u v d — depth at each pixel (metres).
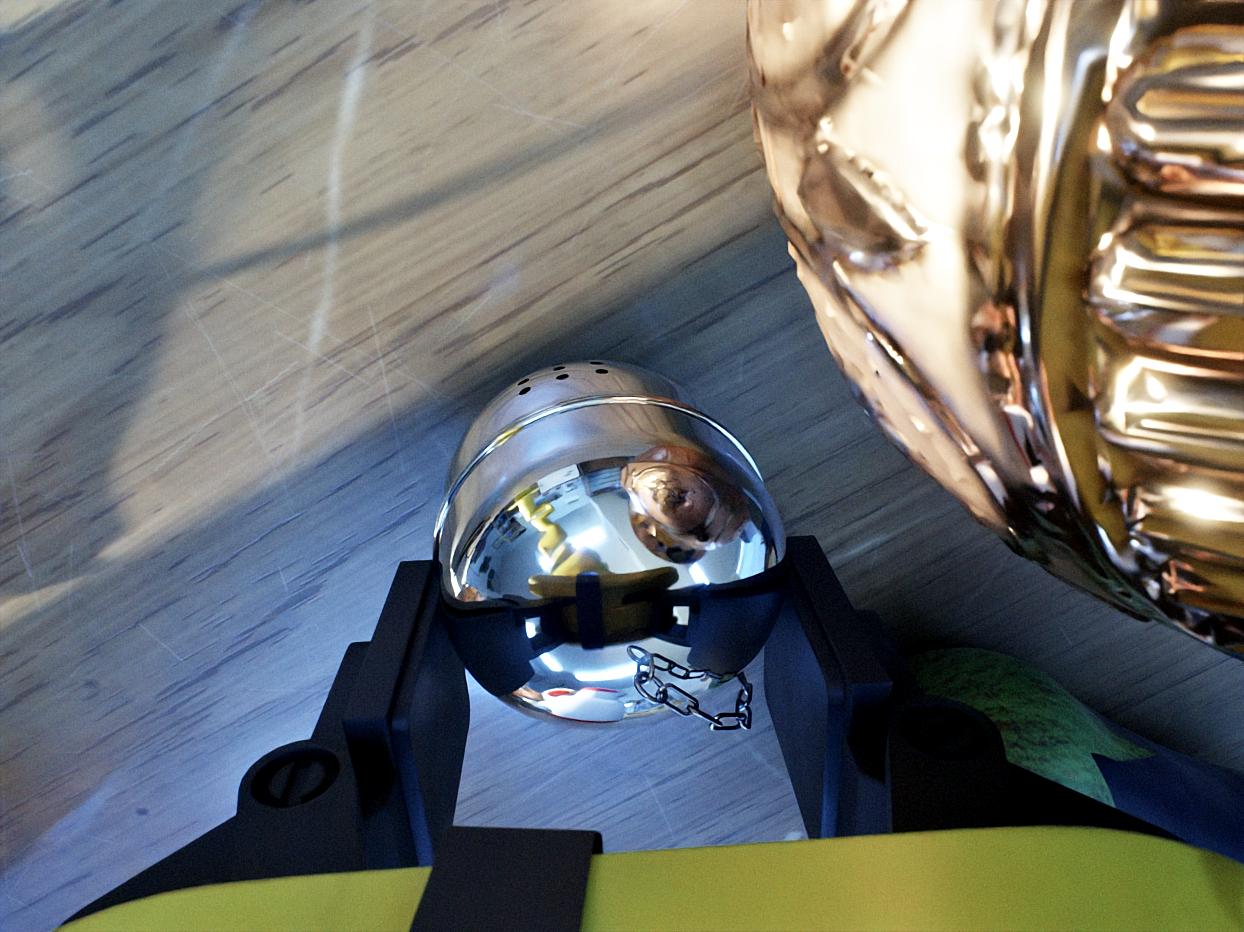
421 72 0.123
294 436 0.150
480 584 0.111
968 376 0.059
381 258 0.136
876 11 0.050
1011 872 0.062
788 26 0.059
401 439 0.154
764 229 0.147
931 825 0.085
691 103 0.133
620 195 0.139
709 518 0.110
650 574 0.107
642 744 0.213
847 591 0.198
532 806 0.217
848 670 0.104
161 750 0.182
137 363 0.137
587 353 0.153
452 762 0.128
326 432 0.150
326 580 0.167
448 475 0.132
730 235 0.146
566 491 0.107
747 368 0.161
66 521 0.149
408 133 0.127
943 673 0.187
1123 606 0.078
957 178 0.050
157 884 0.089
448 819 0.122
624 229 0.142
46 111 0.116
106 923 0.062
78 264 0.127
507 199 0.135
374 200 0.131
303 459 0.152
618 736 0.209
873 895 0.061
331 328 0.141
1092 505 0.059
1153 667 0.240
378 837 0.098
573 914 0.059
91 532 0.151
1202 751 0.270
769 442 0.171
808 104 0.059
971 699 0.178
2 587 0.153
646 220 0.142
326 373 0.145
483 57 0.124
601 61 0.127
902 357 0.065
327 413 0.148
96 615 0.161
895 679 0.114
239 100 0.120
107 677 0.169
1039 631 0.221
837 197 0.059
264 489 0.154
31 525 0.148
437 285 0.140
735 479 0.114
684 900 0.061
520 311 0.146
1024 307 0.051
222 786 0.191
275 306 0.137
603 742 0.209
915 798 0.088
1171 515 0.053
